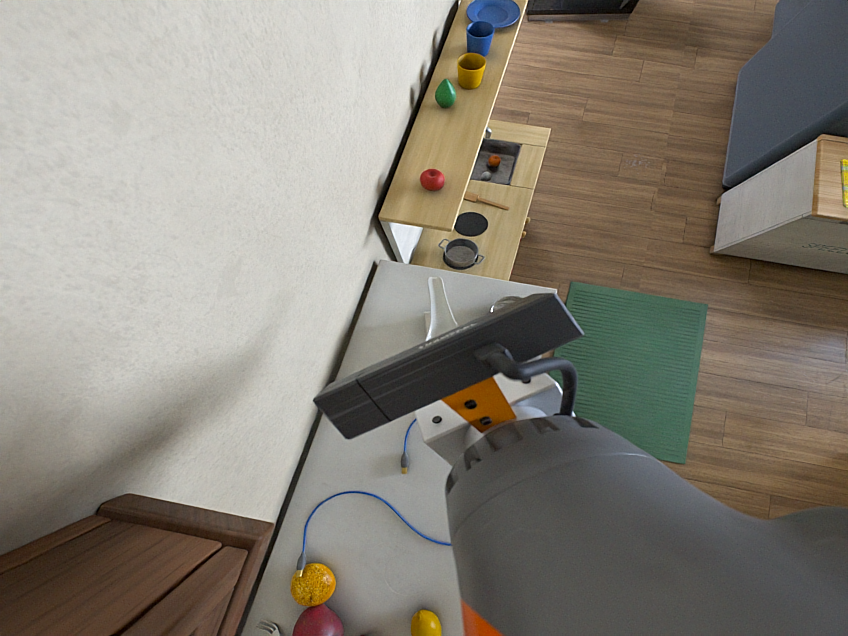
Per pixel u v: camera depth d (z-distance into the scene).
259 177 0.274
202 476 0.322
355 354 0.625
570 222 1.512
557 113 1.638
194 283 0.241
